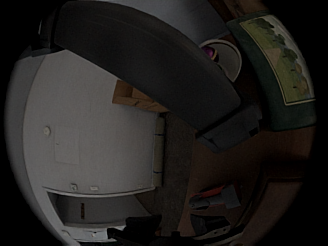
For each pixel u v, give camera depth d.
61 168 0.708
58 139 0.754
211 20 0.572
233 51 0.140
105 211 1.311
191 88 0.057
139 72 0.055
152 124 1.677
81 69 0.969
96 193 0.954
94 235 0.560
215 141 0.089
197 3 0.393
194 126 0.082
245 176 0.127
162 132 1.510
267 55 0.054
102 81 1.192
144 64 0.051
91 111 1.093
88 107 1.067
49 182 0.494
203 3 0.371
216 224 0.050
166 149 1.500
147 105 1.314
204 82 0.052
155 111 1.629
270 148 0.095
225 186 0.125
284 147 0.065
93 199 1.576
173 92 0.062
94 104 1.122
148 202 1.681
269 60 0.054
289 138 0.057
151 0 0.419
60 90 0.783
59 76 0.744
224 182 0.164
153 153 1.628
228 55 0.167
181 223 0.212
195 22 0.672
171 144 1.418
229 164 0.167
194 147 0.259
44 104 0.611
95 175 1.018
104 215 1.165
